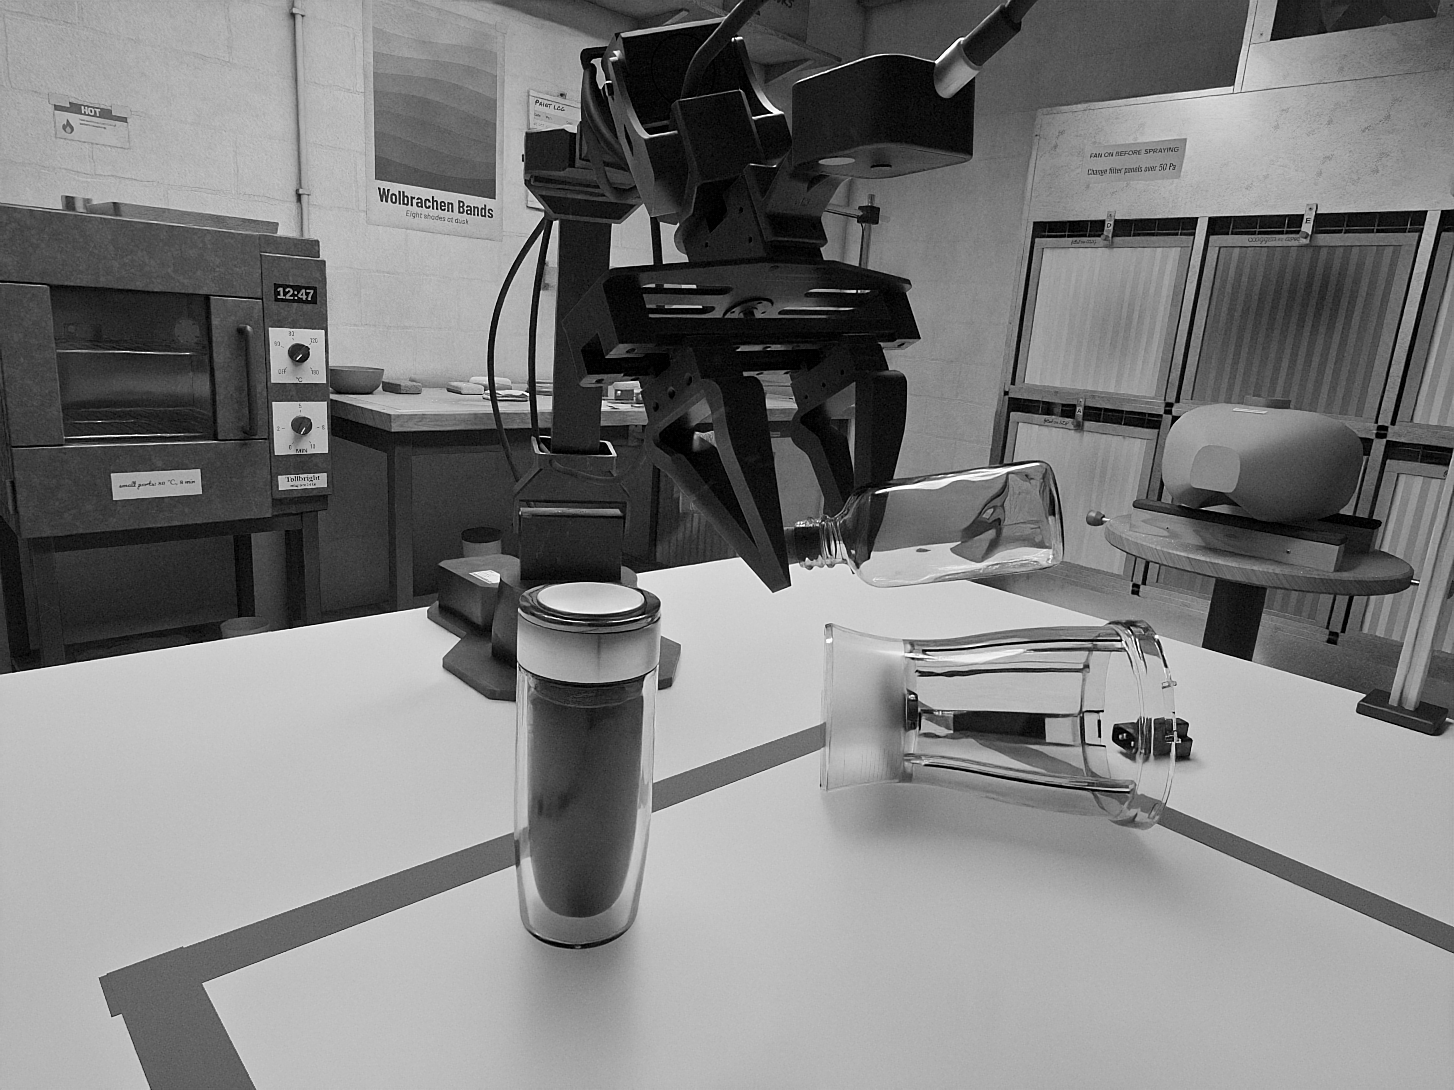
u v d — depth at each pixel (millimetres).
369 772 623
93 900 474
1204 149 2577
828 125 284
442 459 2819
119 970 427
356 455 2629
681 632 950
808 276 348
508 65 2694
